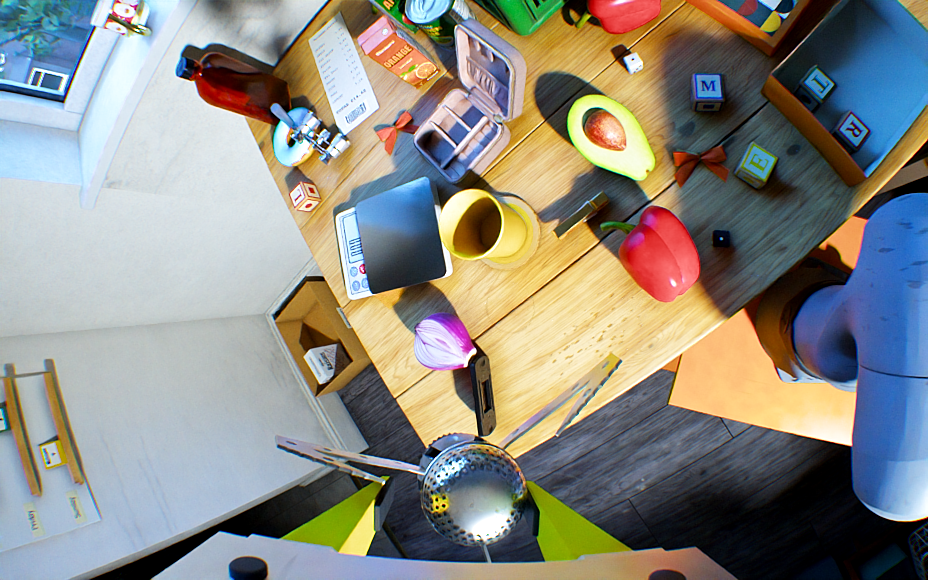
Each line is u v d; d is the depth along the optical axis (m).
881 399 0.210
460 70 0.484
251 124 0.728
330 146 0.600
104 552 0.651
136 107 0.564
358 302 0.616
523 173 0.505
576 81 0.473
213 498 0.974
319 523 0.097
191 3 0.484
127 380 0.974
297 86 0.673
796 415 0.512
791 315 0.417
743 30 0.370
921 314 0.183
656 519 1.101
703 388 0.577
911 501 0.176
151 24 0.509
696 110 0.410
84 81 0.597
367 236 0.578
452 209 0.444
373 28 0.455
